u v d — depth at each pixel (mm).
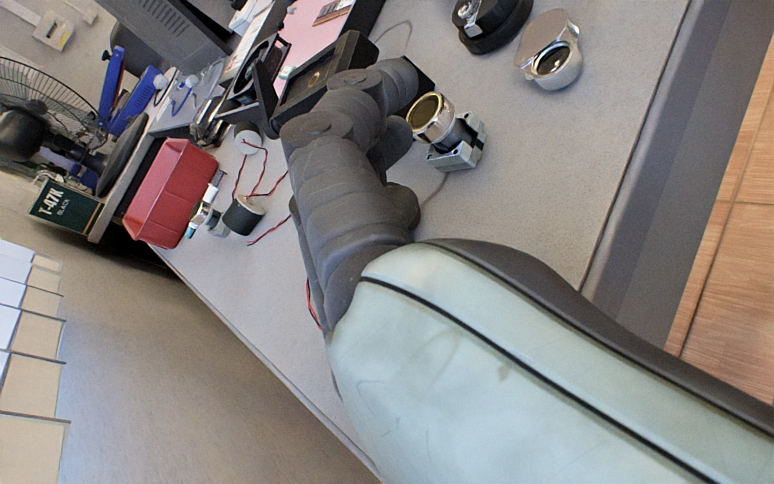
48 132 1396
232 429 627
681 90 203
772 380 691
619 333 57
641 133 197
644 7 222
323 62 318
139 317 967
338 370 72
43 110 1330
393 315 64
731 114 295
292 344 323
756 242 780
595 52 233
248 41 744
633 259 199
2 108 1345
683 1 208
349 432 247
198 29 931
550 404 50
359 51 294
